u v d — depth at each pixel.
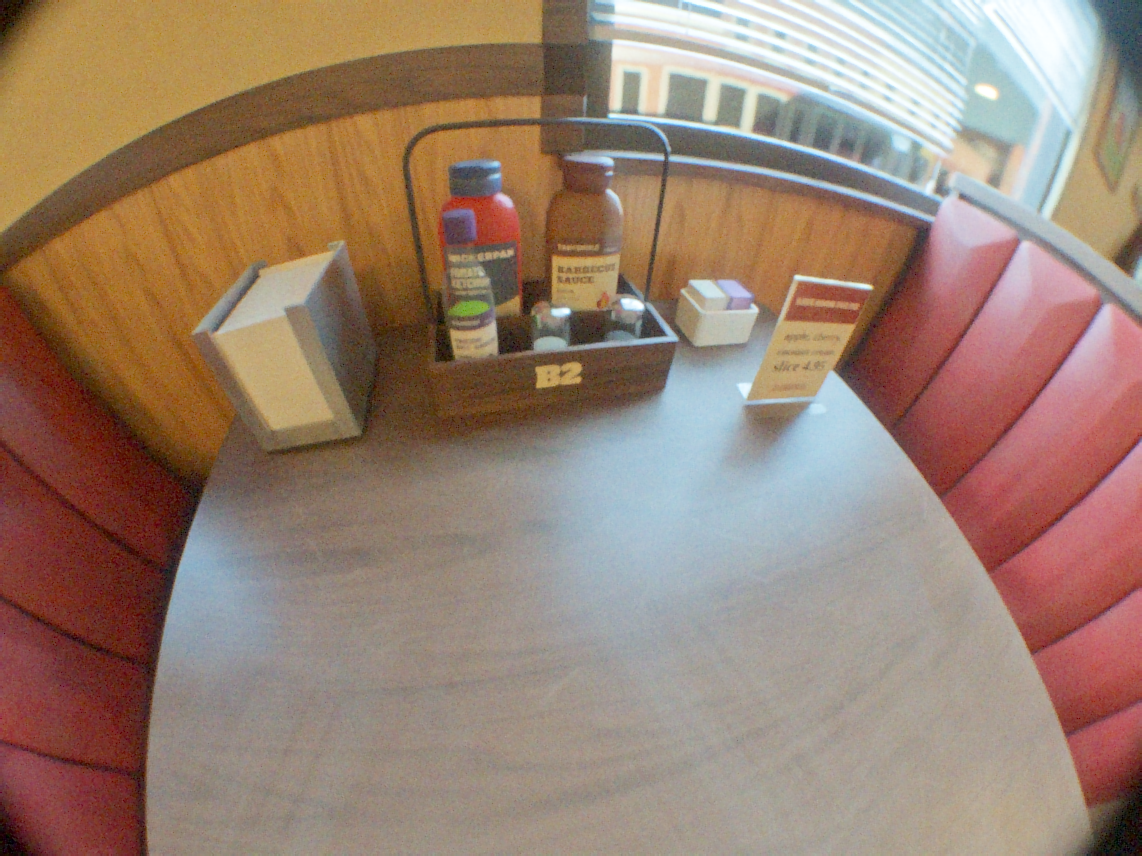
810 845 0.125
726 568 0.265
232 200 0.326
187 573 0.233
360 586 0.248
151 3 0.117
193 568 0.237
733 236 0.523
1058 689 0.230
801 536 0.281
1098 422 0.242
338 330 0.305
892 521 0.286
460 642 0.227
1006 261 0.374
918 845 0.101
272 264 0.401
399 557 0.267
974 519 0.465
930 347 0.554
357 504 0.296
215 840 0.104
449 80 0.306
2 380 0.196
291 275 0.309
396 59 0.275
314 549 0.265
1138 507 0.166
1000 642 0.186
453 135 0.358
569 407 0.380
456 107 0.335
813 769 0.160
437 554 0.270
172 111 0.220
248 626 0.214
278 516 0.282
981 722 0.146
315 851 0.120
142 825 0.188
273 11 0.194
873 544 0.271
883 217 0.523
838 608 0.236
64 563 0.265
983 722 0.146
